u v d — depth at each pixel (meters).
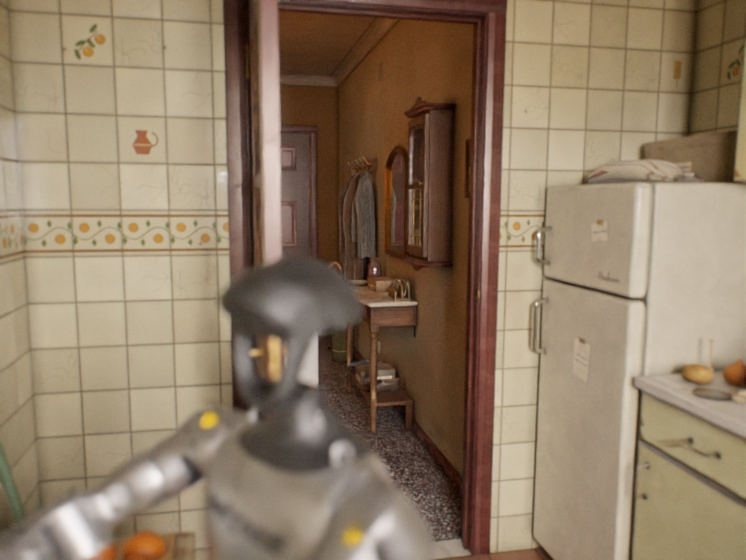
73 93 1.974
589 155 2.370
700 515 1.619
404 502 0.546
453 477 3.109
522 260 2.366
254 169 2.001
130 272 2.077
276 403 0.601
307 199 6.348
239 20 2.046
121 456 2.146
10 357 1.851
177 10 2.007
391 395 3.905
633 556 1.900
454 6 2.189
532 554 2.489
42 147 1.975
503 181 2.311
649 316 1.856
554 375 2.289
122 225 2.053
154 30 2.000
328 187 6.375
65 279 2.037
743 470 1.477
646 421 1.825
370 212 4.654
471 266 2.380
